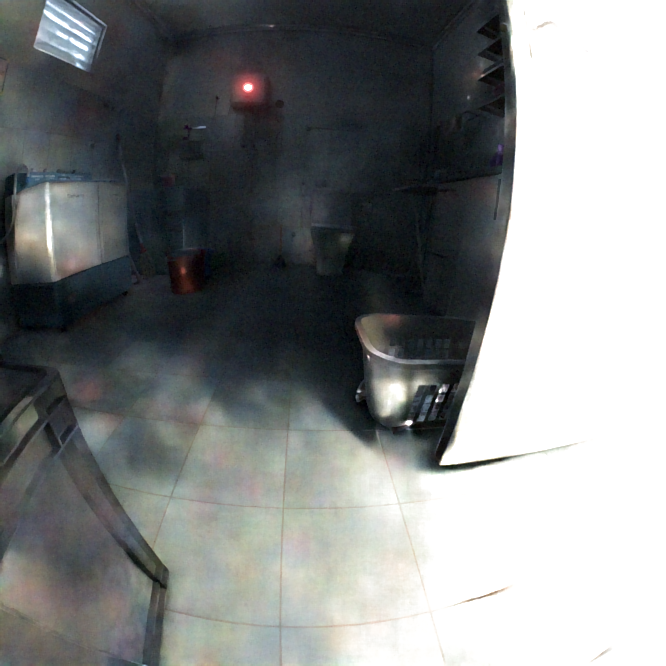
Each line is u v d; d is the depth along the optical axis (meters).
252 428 0.750
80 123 1.238
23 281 0.971
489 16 0.916
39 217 0.874
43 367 0.182
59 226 0.987
